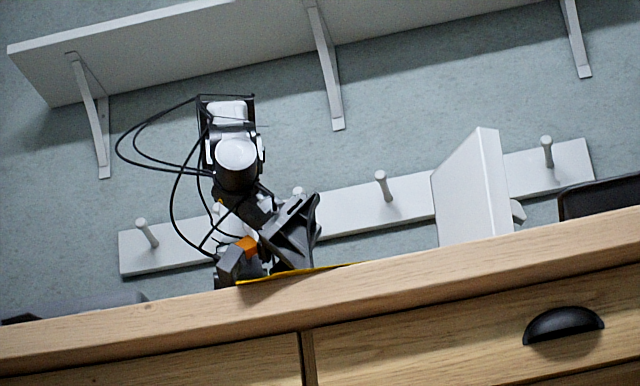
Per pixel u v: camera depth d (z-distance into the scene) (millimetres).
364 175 2235
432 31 2363
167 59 2361
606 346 1415
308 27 2325
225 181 1613
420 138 2250
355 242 2170
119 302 1903
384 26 2352
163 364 1526
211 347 1525
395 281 1459
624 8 2296
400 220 2152
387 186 2144
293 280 1488
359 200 2189
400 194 2178
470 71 2299
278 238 1589
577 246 1431
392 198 2174
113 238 2279
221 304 1492
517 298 1472
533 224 2113
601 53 2258
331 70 2301
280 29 2320
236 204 1619
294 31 2331
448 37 2348
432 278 1451
